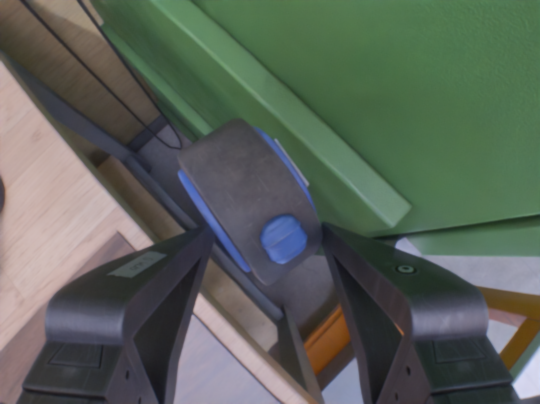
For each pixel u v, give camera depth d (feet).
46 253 0.809
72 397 0.191
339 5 0.366
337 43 0.425
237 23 0.603
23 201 0.828
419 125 0.424
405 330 0.239
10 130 0.858
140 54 1.836
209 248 0.457
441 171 0.462
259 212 0.361
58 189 0.835
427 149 0.450
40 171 0.842
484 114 0.322
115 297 0.235
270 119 0.674
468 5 0.247
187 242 0.373
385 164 0.582
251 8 0.521
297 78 0.592
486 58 0.272
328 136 0.631
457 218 0.524
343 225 1.184
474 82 0.303
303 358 1.825
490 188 0.401
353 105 0.515
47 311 0.224
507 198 0.388
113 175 3.047
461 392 0.196
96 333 0.222
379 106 0.462
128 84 2.847
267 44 0.579
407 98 0.402
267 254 0.374
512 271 3.686
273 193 0.365
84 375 0.202
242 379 0.762
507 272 3.684
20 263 0.803
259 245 0.366
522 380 0.885
